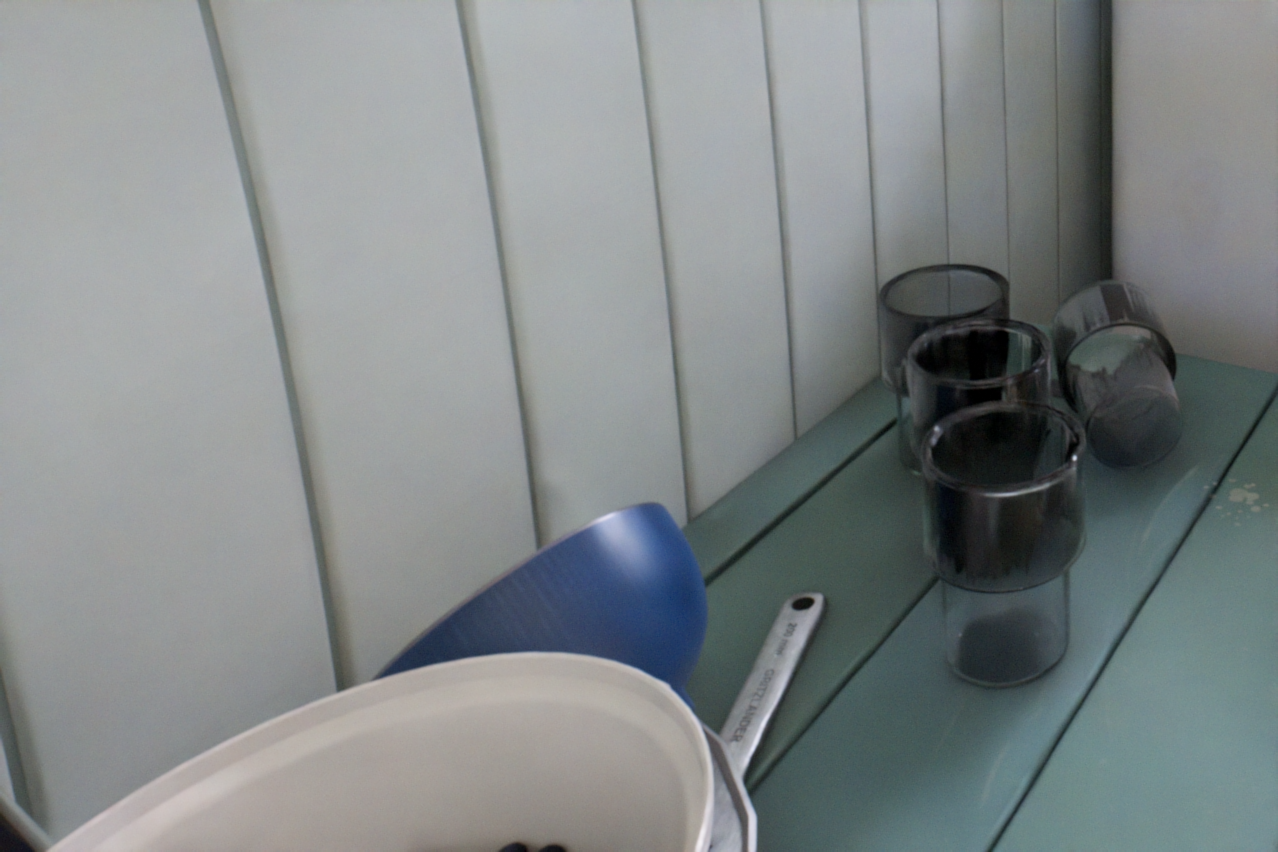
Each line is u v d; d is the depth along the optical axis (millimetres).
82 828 388
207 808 408
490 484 639
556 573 539
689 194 733
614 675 436
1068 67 1170
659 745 420
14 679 482
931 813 574
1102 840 561
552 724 441
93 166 475
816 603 687
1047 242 1176
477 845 448
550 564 540
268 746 420
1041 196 1152
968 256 1040
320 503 565
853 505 783
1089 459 833
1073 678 648
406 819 440
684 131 722
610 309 691
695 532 760
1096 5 1211
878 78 889
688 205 733
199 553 526
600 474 702
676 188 723
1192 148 1129
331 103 543
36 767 493
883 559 734
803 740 612
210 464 523
